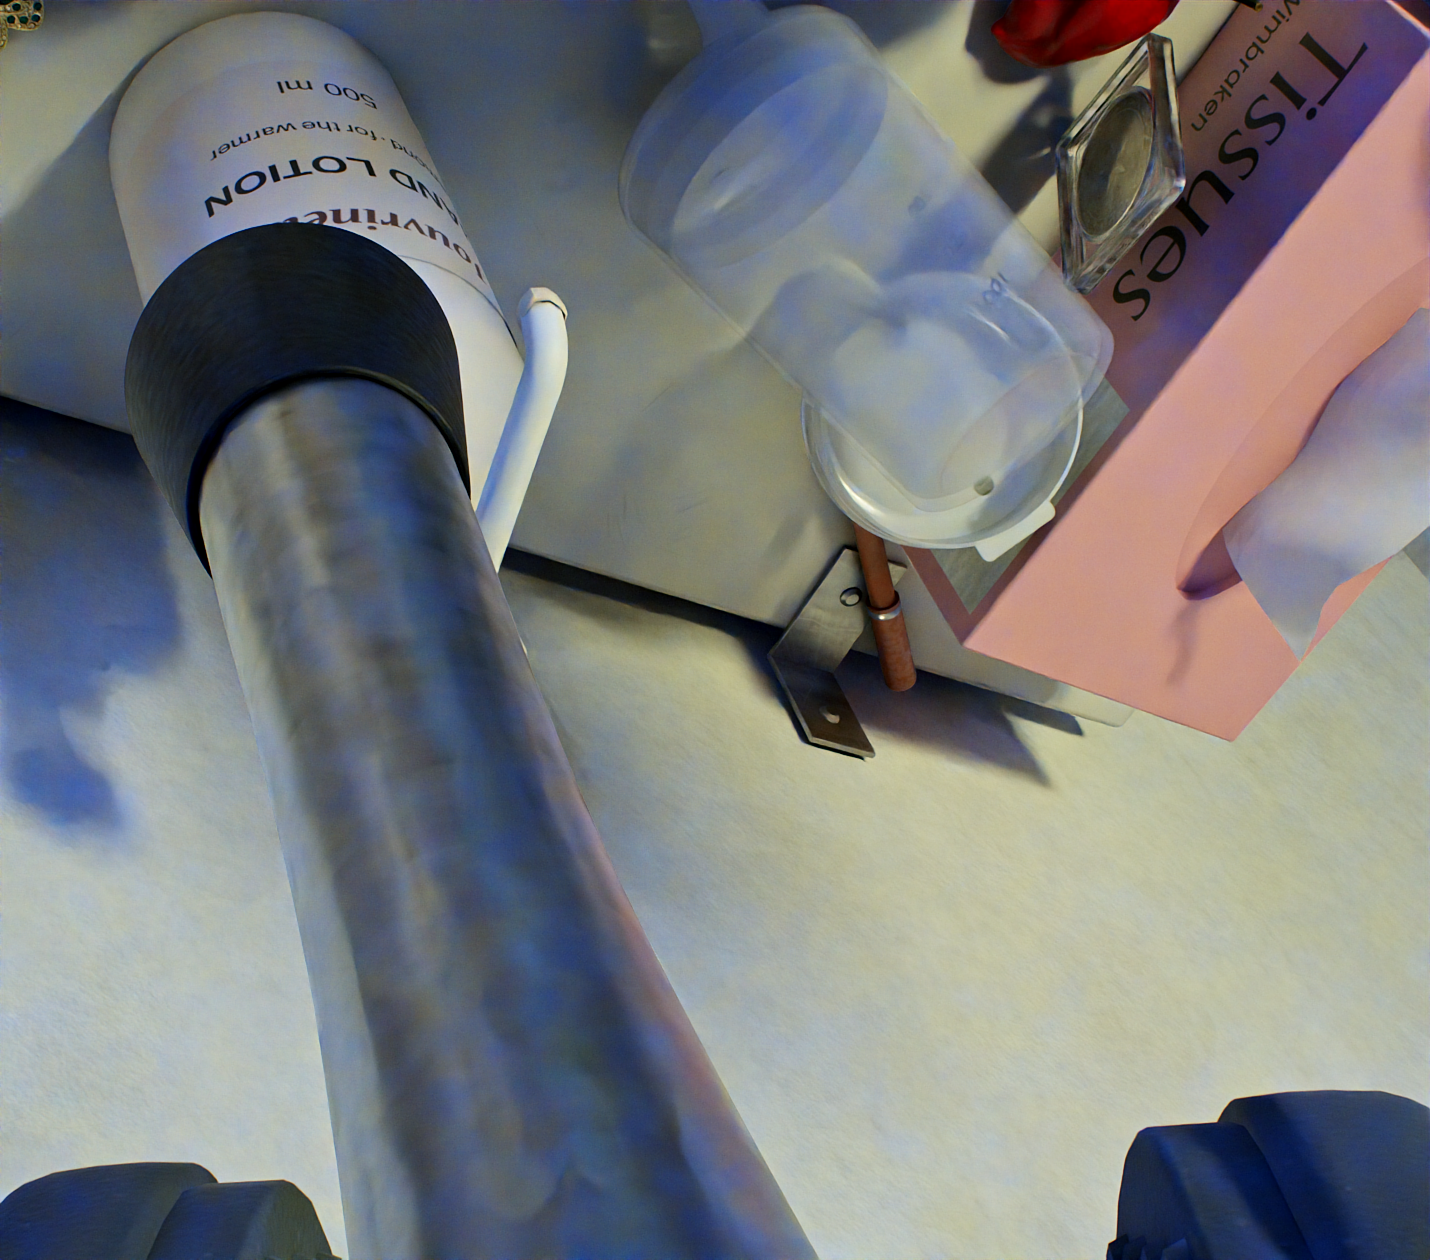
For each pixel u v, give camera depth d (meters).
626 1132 0.112
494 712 0.158
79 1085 0.472
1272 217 0.629
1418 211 0.631
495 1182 0.110
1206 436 0.659
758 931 0.642
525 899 0.134
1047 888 0.744
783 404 0.702
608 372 0.677
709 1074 0.124
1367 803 0.935
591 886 0.139
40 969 0.492
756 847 0.674
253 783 0.578
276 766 0.165
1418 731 1.028
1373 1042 0.778
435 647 0.166
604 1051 0.119
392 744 0.153
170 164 0.542
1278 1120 0.083
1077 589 0.682
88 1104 0.470
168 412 0.228
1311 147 0.624
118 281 0.615
